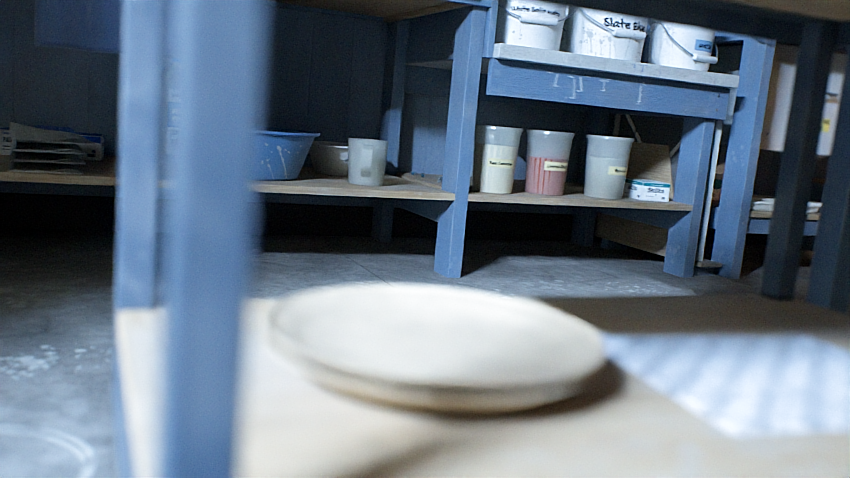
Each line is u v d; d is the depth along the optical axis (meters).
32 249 1.915
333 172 2.201
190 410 0.291
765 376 0.629
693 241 2.331
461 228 2.015
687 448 0.478
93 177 1.648
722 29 0.903
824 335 0.807
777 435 0.513
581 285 2.083
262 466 0.404
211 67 0.272
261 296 1.655
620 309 0.842
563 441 0.472
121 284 0.666
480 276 2.081
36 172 1.627
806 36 0.946
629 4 0.847
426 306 0.673
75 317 1.386
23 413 0.966
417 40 2.339
